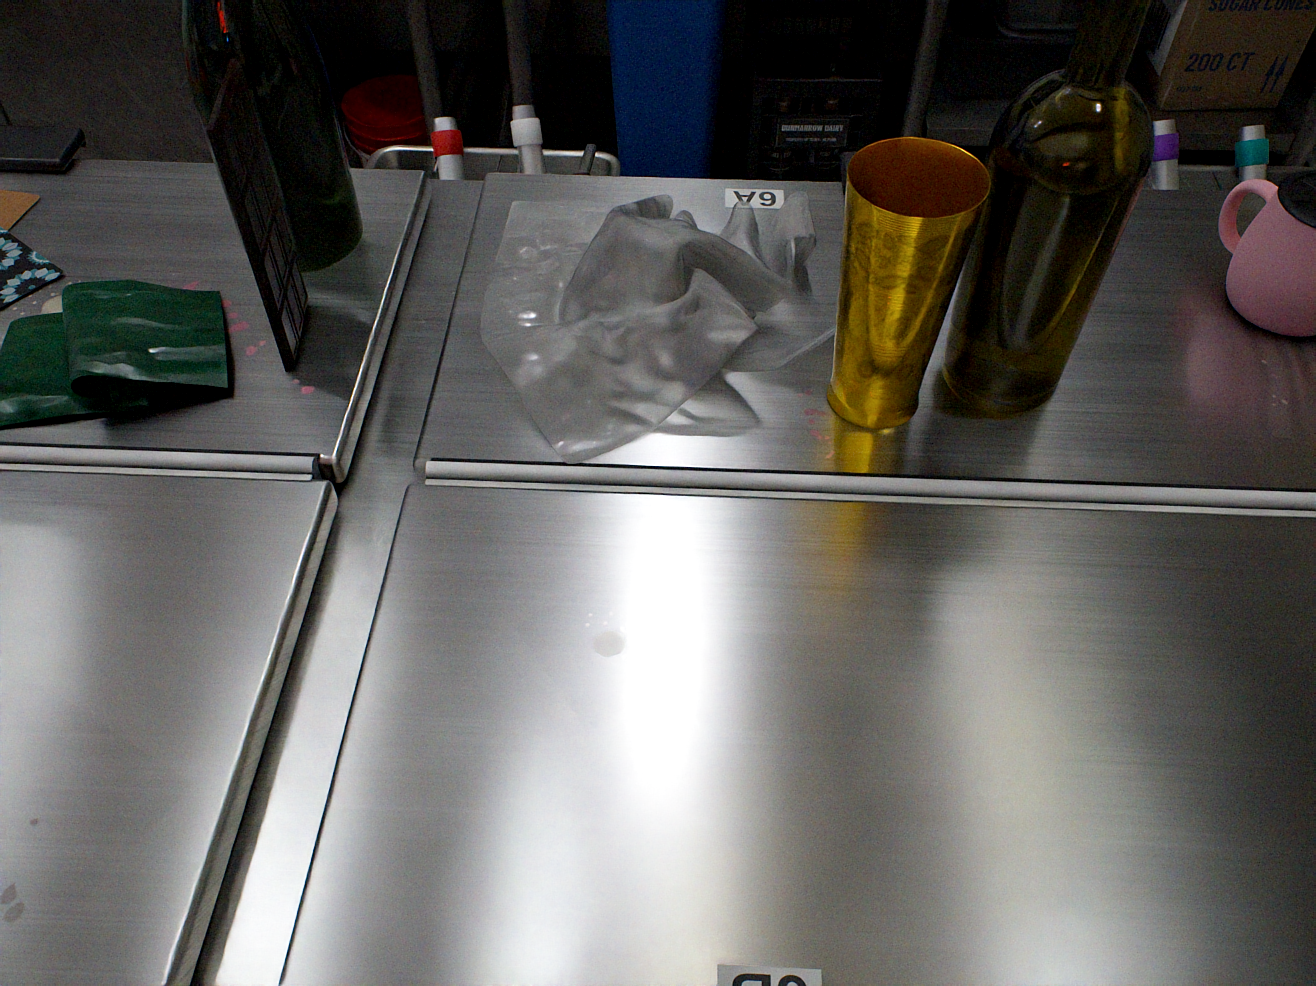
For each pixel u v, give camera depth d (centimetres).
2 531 63.7
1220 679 57.4
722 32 204.3
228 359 73.1
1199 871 50.9
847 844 51.7
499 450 67.8
